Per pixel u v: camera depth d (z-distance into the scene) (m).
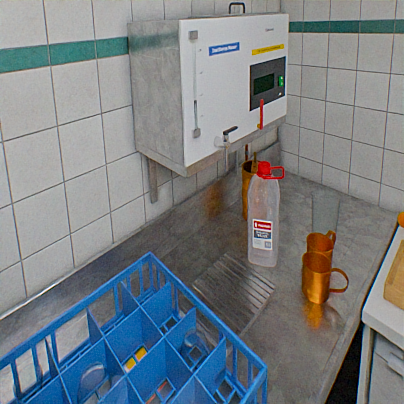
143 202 1.150
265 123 1.163
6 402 0.770
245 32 1.007
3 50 0.765
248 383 0.726
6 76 0.775
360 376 1.044
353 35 1.446
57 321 0.807
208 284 1.082
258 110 1.117
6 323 0.819
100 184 1.008
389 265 1.125
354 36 1.443
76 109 0.921
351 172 1.546
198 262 1.189
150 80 0.949
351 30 1.449
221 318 0.934
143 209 1.154
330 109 1.584
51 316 0.910
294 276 1.101
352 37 1.450
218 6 1.341
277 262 1.168
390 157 1.398
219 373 0.762
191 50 0.835
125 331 0.827
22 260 0.853
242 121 1.050
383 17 1.339
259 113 1.124
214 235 1.332
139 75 0.995
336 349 0.842
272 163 1.811
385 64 1.360
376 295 1.010
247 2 1.493
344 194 1.574
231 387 0.768
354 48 1.450
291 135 1.786
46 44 0.840
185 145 0.860
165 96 0.899
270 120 1.189
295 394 0.759
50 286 0.901
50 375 0.803
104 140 1.003
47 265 0.905
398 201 1.398
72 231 0.953
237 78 1.002
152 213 1.189
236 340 0.736
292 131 1.777
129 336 0.840
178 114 0.863
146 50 0.942
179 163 0.894
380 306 0.972
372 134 1.443
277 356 0.846
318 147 1.666
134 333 0.852
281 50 1.193
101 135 0.992
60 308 0.929
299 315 0.958
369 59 1.407
